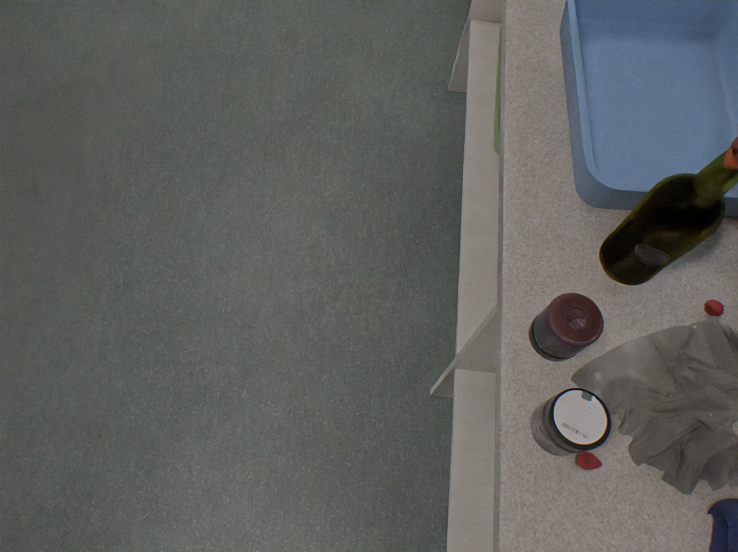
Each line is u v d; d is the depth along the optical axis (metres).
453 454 1.252
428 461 1.550
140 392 1.595
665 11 0.980
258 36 2.081
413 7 2.156
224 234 1.783
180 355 1.637
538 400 0.757
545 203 0.868
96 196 1.819
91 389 1.594
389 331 1.682
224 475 1.521
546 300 0.810
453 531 1.194
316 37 2.088
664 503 0.714
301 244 1.778
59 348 1.635
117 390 1.596
